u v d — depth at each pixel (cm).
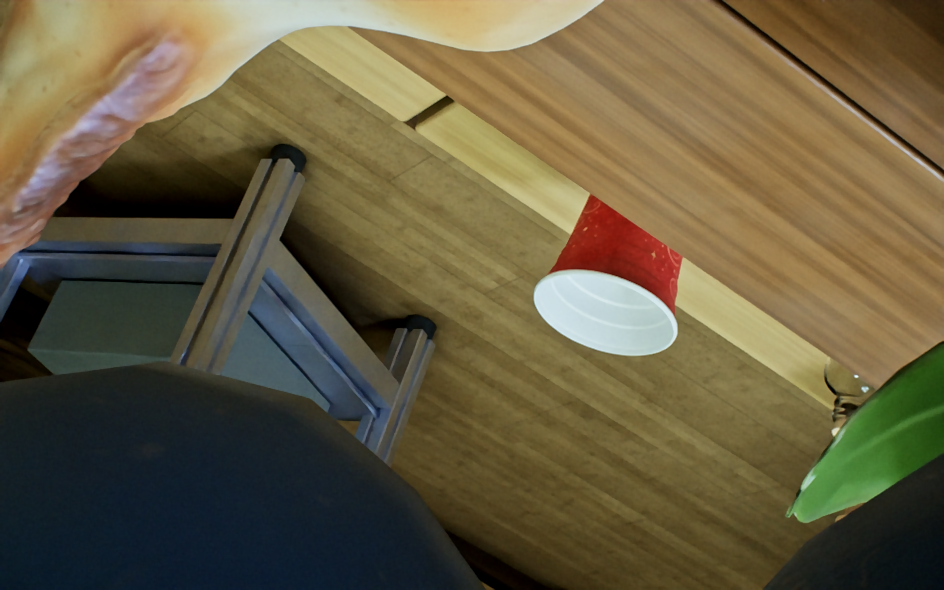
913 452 32.8
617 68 43.6
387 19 23.5
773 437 218.2
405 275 212.5
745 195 46.6
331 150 193.3
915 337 49.9
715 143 45.0
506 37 23.3
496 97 46.3
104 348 197.6
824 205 45.8
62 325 203.0
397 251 208.1
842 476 31.8
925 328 49.3
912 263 46.8
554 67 44.4
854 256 47.4
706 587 266.8
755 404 212.3
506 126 47.3
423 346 218.6
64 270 205.9
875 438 31.8
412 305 218.6
